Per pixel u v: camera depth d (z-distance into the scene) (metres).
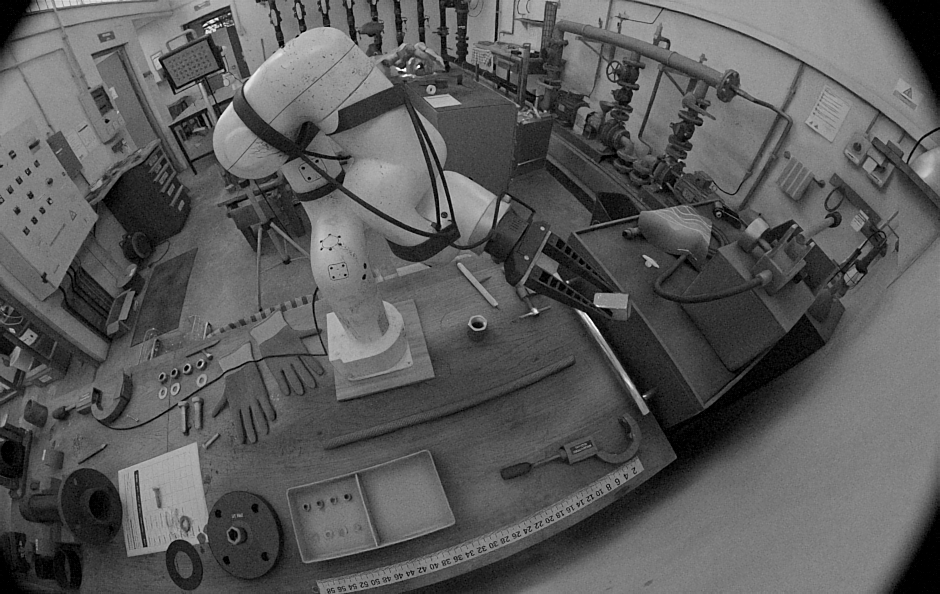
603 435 0.496
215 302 1.761
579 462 0.471
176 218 2.159
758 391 0.764
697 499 0.375
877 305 0.341
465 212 0.342
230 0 2.614
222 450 0.469
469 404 0.524
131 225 1.917
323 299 0.682
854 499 0.095
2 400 0.952
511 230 0.347
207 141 3.145
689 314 0.519
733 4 0.915
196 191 2.724
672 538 0.302
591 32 1.788
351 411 0.530
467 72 4.903
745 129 1.353
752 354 0.391
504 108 1.400
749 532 0.190
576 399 0.539
